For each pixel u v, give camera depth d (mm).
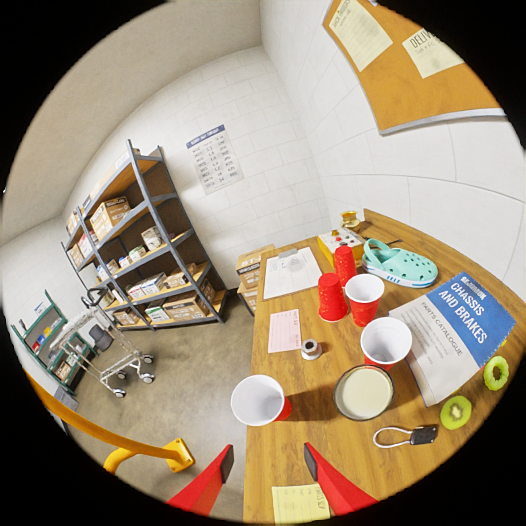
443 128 149
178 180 1325
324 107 645
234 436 511
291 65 599
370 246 555
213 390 851
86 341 1313
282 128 1145
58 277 1113
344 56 237
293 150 1240
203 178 1331
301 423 164
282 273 611
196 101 966
